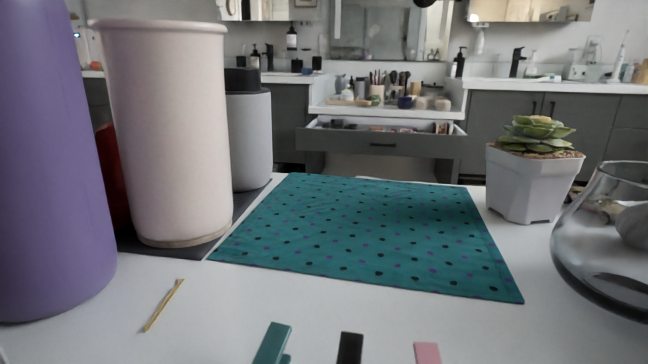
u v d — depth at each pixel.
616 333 0.207
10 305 0.194
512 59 2.103
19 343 0.192
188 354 0.187
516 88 1.713
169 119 0.250
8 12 0.160
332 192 0.413
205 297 0.231
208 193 0.282
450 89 2.120
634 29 2.033
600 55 2.102
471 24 2.069
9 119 0.169
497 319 0.217
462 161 1.890
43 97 0.178
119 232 0.310
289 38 2.246
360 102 1.912
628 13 2.013
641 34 2.036
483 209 0.377
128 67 0.236
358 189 0.424
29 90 0.172
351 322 0.212
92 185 0.212
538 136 0.323
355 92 2.307
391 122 1.864
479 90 1.761
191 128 0.259
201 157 0.270
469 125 1.823
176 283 0.245
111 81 0.247
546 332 0.207
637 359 0.189
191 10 2.389
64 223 0.197
